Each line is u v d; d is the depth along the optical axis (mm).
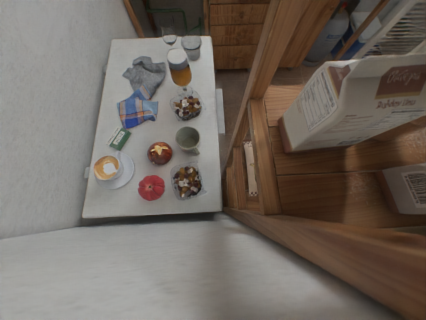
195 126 713
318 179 297
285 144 304
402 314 76
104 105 741
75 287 132
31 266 191
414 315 71
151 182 590
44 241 359
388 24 1261
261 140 319
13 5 487
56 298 116
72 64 691
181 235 346
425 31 1465
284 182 296
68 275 158
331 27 1473
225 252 207
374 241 87
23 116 499
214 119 724
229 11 1213
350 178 298
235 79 1820
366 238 92
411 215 281
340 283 117
